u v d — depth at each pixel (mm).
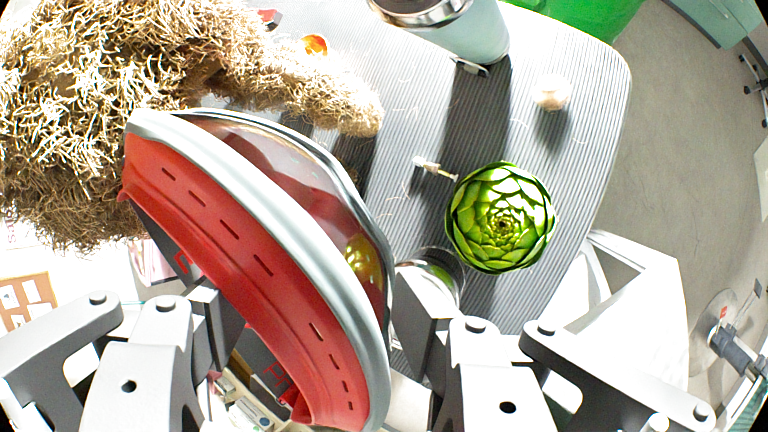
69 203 63
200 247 58
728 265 472
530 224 200
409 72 358
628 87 228
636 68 722
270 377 119
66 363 583
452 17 126
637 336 284
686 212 663
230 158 56
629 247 435
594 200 269
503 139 314
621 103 237
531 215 195
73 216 70
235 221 57
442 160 349
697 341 547
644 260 340
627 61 740
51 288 552
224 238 58
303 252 60
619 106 239
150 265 942
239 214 57
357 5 383
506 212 198
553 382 354
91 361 797
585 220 276
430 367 60
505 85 306
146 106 75
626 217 834
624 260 447
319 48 404
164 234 98
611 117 247
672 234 711
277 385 118
